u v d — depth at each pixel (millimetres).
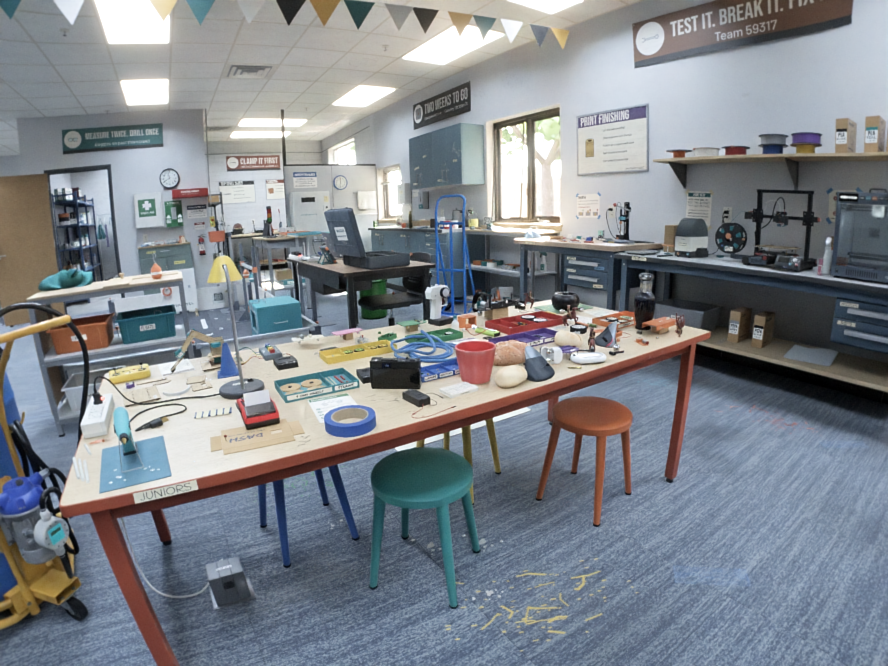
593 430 1554
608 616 1181
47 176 5324
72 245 7113
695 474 1864
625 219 3648
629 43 3490
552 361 1362
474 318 1831
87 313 5964
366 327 4663
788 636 989
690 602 1184
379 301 3526
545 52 4305
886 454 1773
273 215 10143
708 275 2697
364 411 1020
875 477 1617
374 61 4995
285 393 1182
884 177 2142
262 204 9962
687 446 2108
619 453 2099
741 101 2823
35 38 3003
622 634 1109
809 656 919
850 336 1994
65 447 2122
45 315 2354
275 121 7820
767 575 1227
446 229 5345
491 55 4908
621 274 3270
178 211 6465
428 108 6280
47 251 5466
